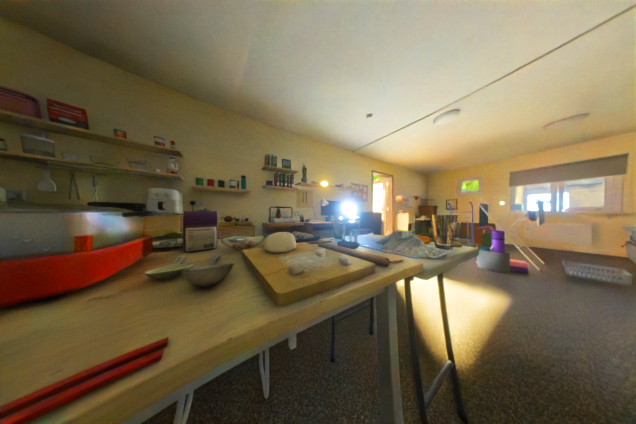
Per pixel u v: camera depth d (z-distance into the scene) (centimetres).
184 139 206.2
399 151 384.1
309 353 96.6
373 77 179.7
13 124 154.8
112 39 157.1
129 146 179.7
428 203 613.3
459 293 172.0
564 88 224.5
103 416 13.1
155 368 14.6
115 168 162.6
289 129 281.6
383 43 147.9
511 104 240.6
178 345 16.6
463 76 186.9
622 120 319.3
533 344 114.3
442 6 129.6
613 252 373.1
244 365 90.6
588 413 83.3
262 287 28.2
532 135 338.6
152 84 193.4
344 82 184.9
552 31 158.3
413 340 57.3
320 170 327.1
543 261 305.1
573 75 207.1
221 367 21.9
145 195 187.4
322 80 181.9
